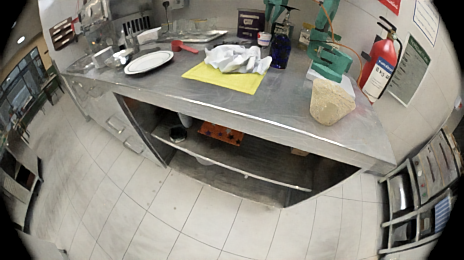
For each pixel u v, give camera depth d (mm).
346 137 168
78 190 695
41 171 572
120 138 891
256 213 813
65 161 844
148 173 967
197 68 288
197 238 681
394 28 160
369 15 247
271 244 654
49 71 1734
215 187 773
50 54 422
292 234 688
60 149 927
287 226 734
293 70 309
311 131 175
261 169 519
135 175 938
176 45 389
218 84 241
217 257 597
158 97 235
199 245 648
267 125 188
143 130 565
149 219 723
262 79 263
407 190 395
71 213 505
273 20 322
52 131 1102
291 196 638
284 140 197
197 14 595
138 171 966
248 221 776
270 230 725
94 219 582
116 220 649
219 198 885
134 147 834
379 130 181
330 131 176
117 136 908
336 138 167
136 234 621
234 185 785
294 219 763
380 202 674
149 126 599
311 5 378
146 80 260
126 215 701
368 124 192
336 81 258
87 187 752
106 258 389
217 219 782
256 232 721
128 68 284
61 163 806
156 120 639
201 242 665
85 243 385
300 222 742
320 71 266
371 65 344
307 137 175
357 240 513
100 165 936
